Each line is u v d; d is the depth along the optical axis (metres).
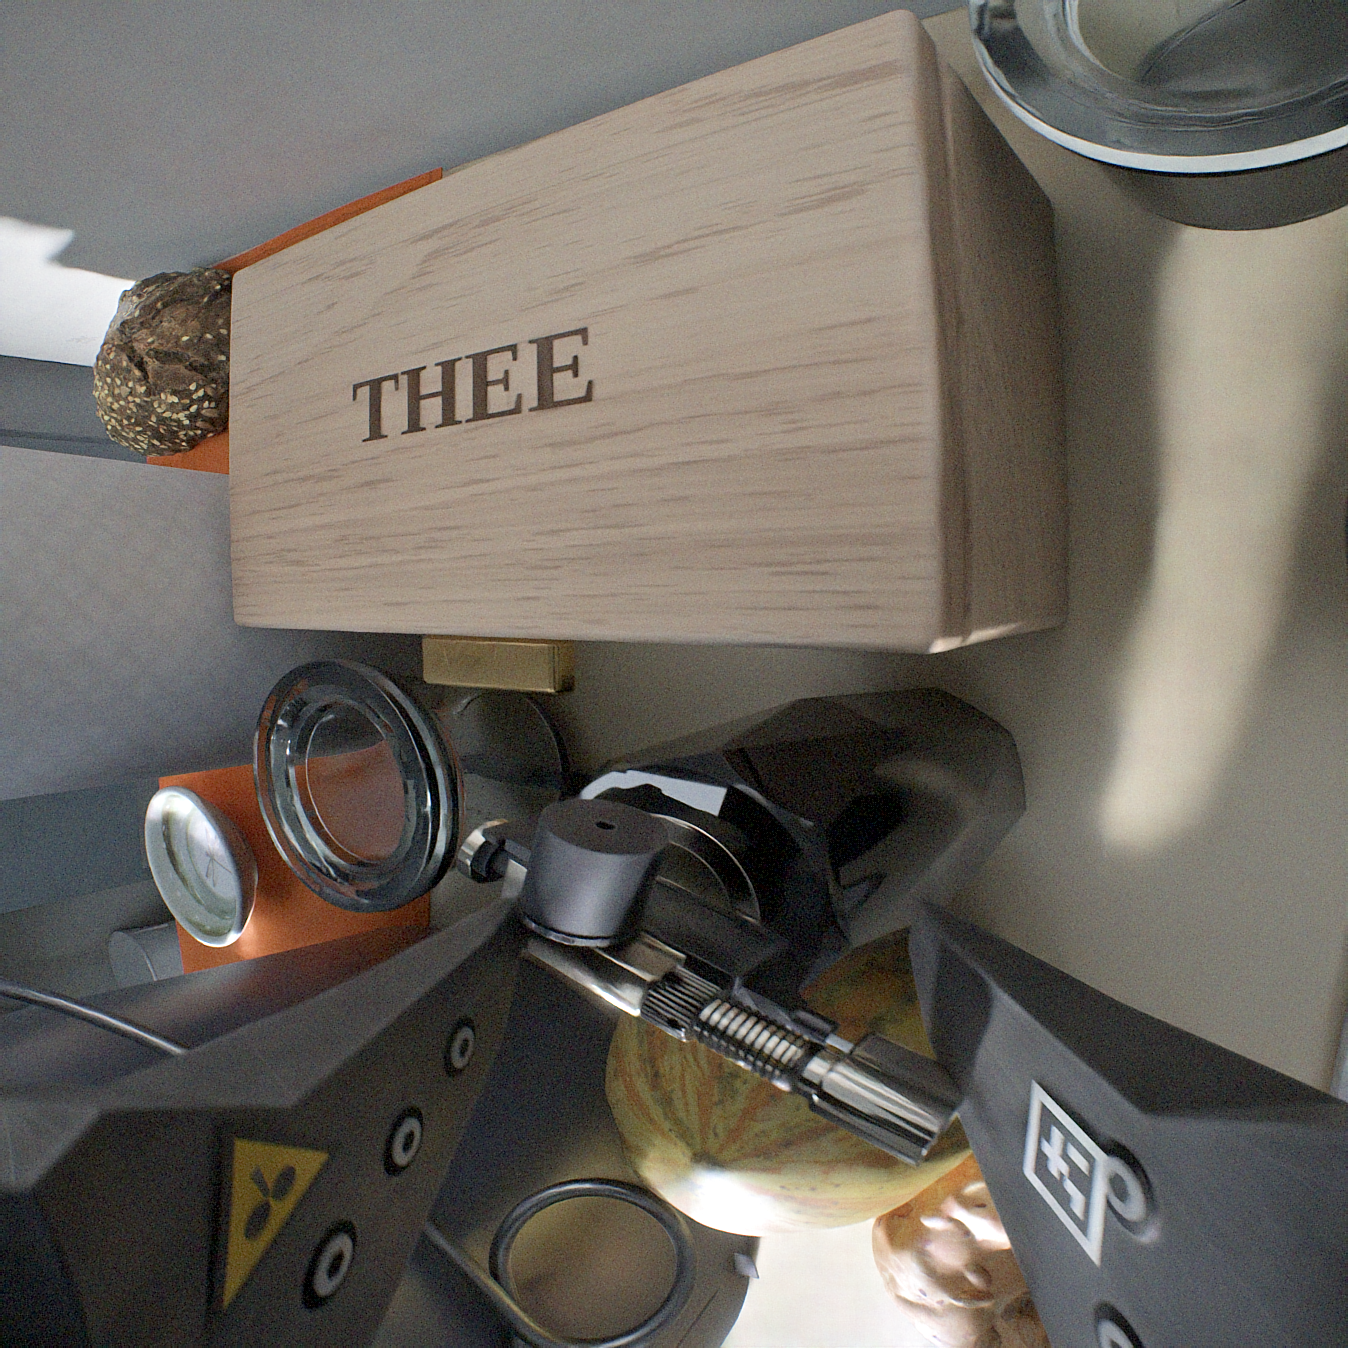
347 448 0.200
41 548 0.198
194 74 0.238
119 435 0.394
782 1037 0.100
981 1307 0.191
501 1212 0.200
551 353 0.161
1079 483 0.189
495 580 0.175
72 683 0.204
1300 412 0.162
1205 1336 0.052
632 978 0.109
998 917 0.208
